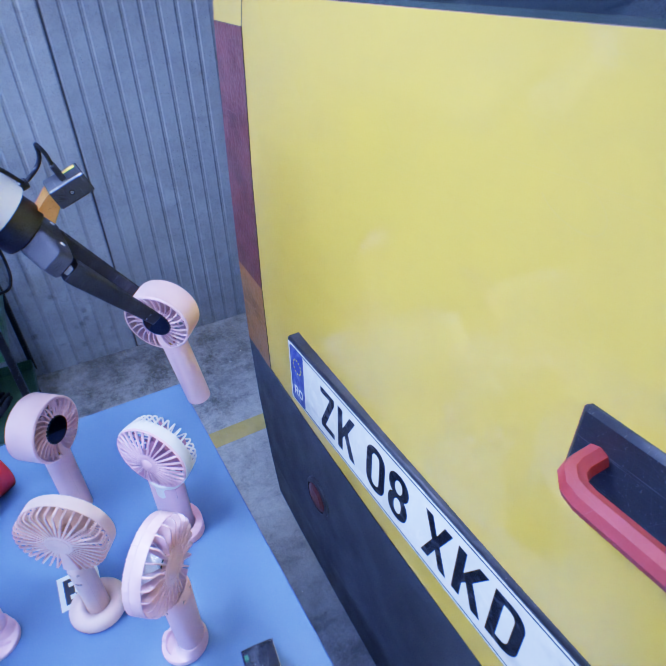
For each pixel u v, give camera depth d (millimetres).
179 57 1918
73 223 2015
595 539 359
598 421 320
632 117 254
